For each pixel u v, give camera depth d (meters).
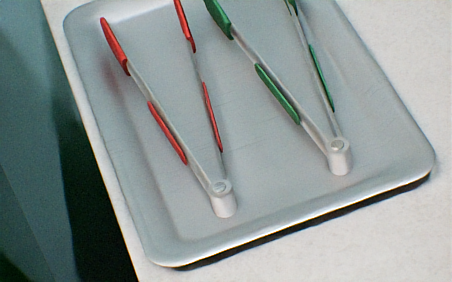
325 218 0.803
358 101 0.868
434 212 0.790
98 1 0.990
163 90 0.916
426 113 0.854
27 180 1.198
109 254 1.300
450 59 0.889
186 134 0.878
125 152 0.861
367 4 0.950
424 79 0.879
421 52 0.899
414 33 0.916
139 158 0.863
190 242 0.803
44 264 1.235
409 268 0.762
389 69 0.893
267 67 0.880
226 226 0.809
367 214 0.799
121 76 0.936
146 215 0.814
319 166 0.831
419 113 0.856
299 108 0.846
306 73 0.900
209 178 0.842
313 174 0.827
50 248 1.268
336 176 0.822
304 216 0.787
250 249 0.796
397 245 0.776
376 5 0.947
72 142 1.184
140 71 0.936
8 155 1.170
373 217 0.796
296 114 0.846
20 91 1.125
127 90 0.923
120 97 0.917
